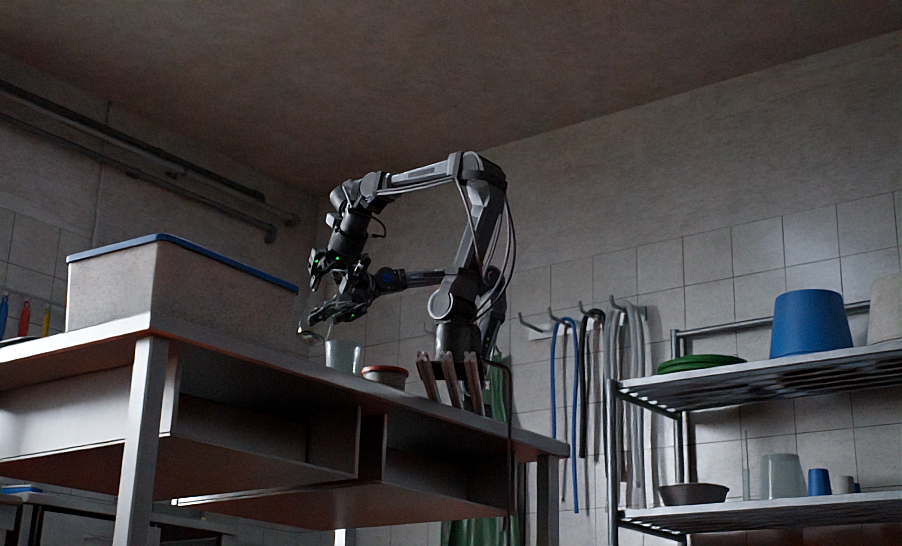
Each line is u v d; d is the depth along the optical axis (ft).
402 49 15.885
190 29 15.581
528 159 18.091
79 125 16.661
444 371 7.925
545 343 17.027
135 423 6.769
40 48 16.161
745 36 15.372
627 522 13.917
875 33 15.245
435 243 18.740
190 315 7.332
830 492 12.693
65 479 8.525
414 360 18.363
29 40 15.978
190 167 18.226
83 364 7.519
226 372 7.615
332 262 9.253
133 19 15.402
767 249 15.405
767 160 15.740
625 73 16.318
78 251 16.670
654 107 17.000
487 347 10.435
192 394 8.172
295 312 19.666
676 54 15.822
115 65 16.518
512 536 16.250
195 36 15.739
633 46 15.661
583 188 17.351
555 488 9.713
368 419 8.617
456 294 8.244
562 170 17.660
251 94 17.171
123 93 17.263
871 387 13.868
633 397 14.515
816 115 15.503
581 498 16.034
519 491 16.633
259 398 8.231
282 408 8.488
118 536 6.598
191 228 18.286
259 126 18.105
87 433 7.535
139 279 7.267
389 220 19.451
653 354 15.967
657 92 16.789
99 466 8.039
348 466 8.255
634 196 16.801
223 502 9.326
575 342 16.504
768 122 15.880
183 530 14.929
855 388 13.965
